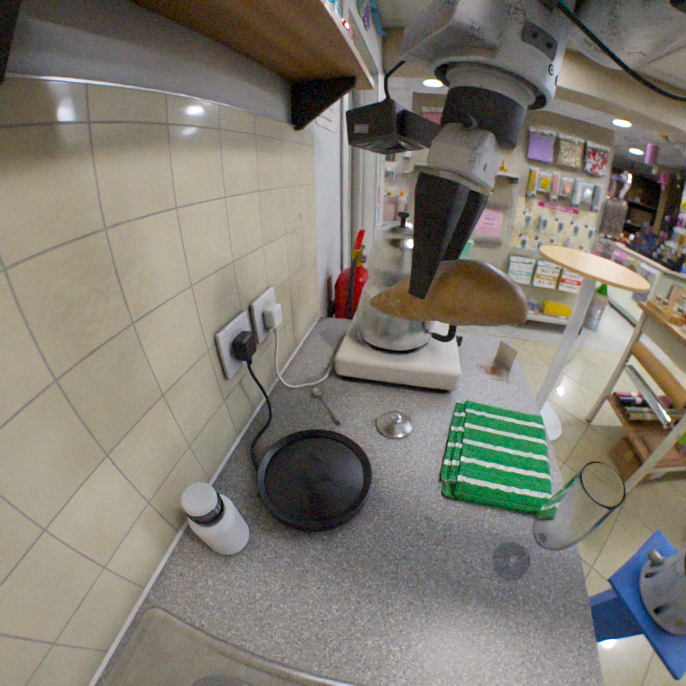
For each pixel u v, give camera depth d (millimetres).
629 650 411
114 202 202
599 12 82
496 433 473
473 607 239
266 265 524
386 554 316
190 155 280
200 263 344
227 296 416
